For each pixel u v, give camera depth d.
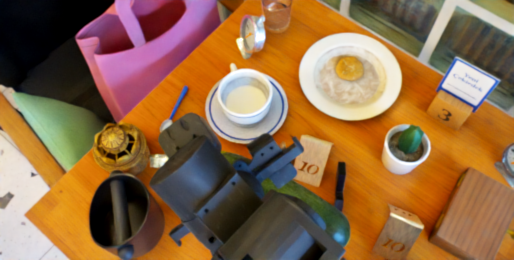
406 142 0.739
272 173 0.501
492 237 0.723
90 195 0.814
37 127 0.969
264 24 0.962
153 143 0.853
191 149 0.387
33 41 1.127
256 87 0.867
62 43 1.177
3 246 1.530
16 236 1.543
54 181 0.925
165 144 0.452
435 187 0.803
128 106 1.054
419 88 0.888
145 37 1.136
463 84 0.773
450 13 0.836
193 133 0.449
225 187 0.370
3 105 1.003
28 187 1.615
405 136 0.731
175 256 0.765
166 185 0.369
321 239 0.323
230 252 0.327
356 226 0.778
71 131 0.973
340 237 0.540
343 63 0.895
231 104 0.854
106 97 1.102
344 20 0.961
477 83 0.751
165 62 1.003
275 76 0.908
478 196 0.751
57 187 0.822
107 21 0.997
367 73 0.898
